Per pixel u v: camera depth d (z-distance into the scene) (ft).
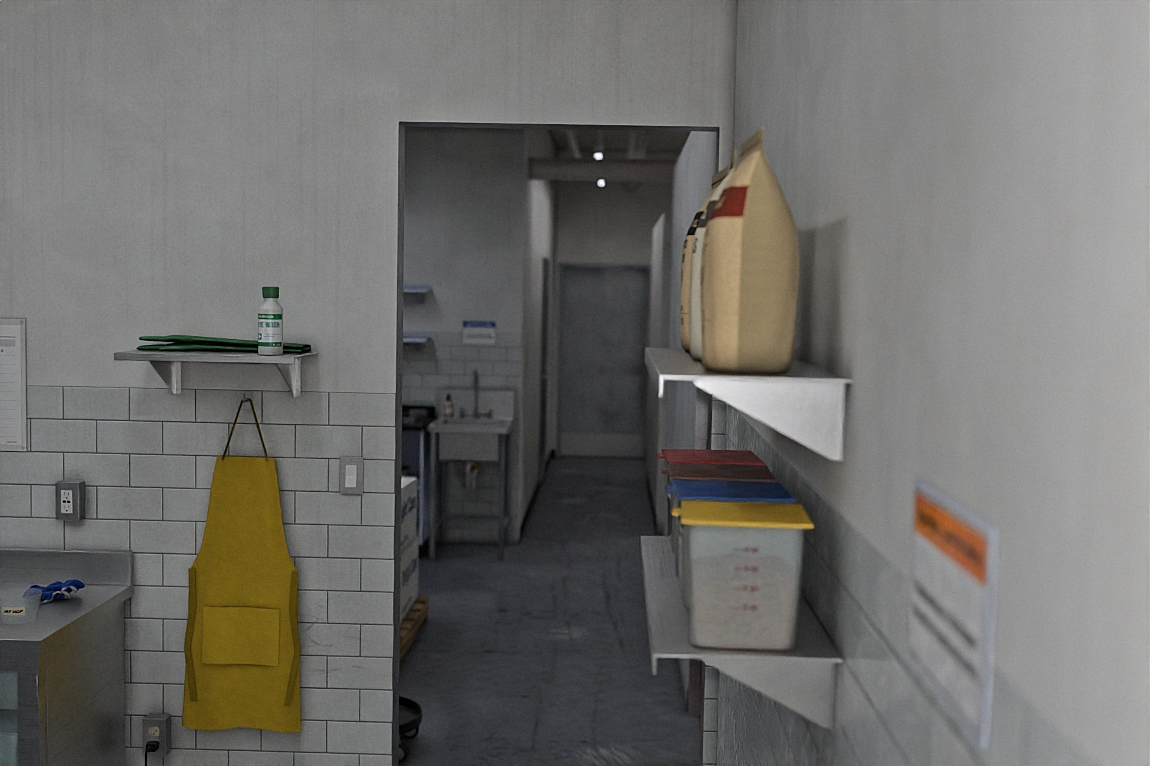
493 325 29.925
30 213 12.630
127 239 12.622
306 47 12.450
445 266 29.872
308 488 12.743
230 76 12.488
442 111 12.457
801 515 6.322
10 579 12.818
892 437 5.107
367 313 12.609
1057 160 3.264
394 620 12.875
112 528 12.822
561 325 45.439
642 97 12.398
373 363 12.641
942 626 4.241
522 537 31.129
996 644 3.687
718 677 12.744
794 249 6.244
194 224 12.595
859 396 5.805
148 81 12.512
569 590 25.753
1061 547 3.175
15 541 12.857
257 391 12.690
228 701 12.745
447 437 28.323
